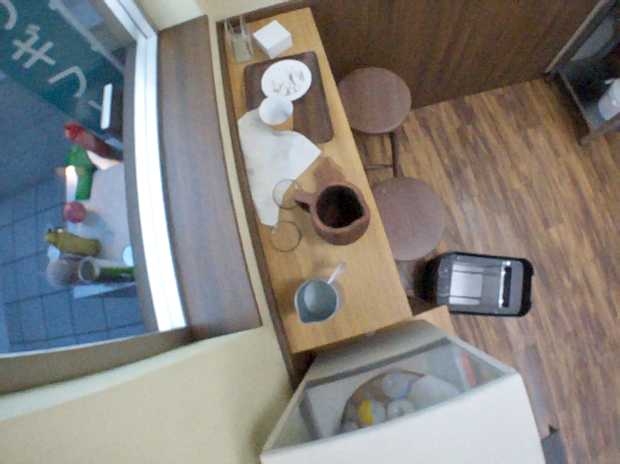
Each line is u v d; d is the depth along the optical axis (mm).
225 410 340
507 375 334
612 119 1634
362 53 1350
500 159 1941
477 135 1987
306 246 779
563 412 1460
